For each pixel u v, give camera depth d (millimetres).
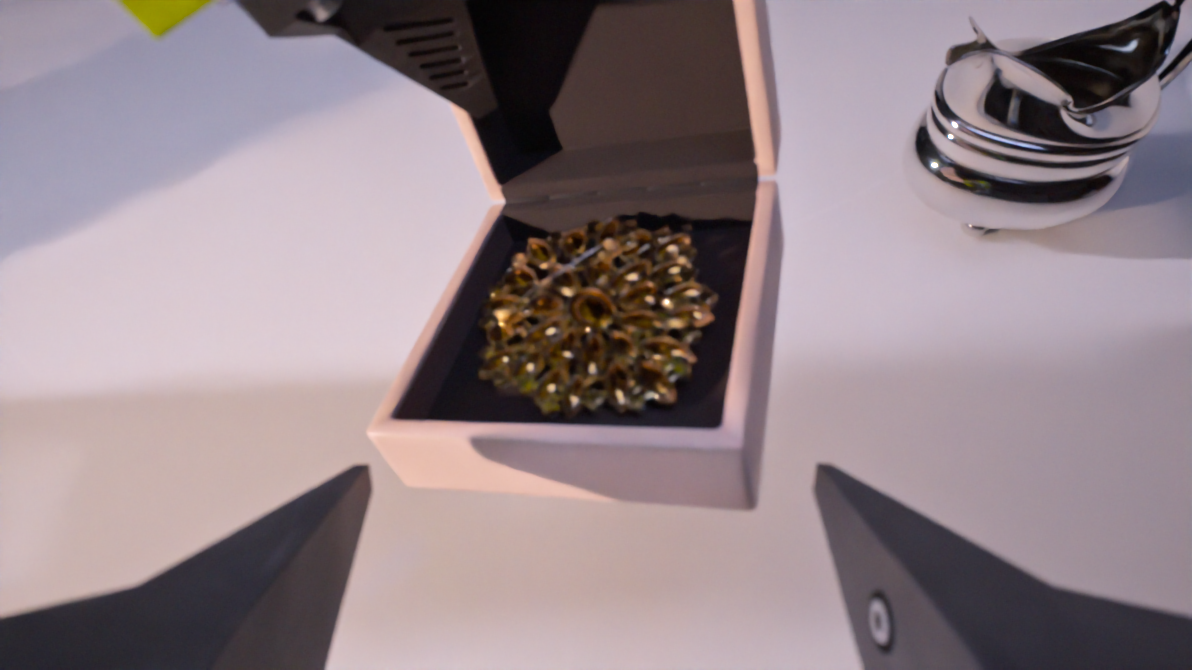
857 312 302
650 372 147
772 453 264
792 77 403
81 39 440
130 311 310
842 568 120
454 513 252
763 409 146
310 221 341
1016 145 273
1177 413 270
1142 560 238
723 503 136
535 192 197
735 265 172
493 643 226
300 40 434
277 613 95
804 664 221
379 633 228
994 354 288
